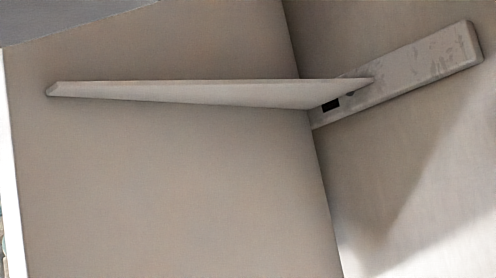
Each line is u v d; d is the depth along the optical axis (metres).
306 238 0.409
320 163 0.456
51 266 0.296
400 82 0.397
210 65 0.401
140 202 0.338
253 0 0.447
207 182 0.371
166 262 0.337
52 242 0.300
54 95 0.322
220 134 0.389
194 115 0.380
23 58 0.319
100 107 0.339
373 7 0.427
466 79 0.378
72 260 0.303
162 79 0.373
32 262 0.291
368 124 0.428
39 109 0.316
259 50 0.435
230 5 0.430
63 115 0.324
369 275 0.424
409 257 0.403
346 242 0.438
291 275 0.391
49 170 0.310
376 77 0.410
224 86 0.360
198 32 0.403
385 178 0.417
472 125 0.375
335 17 0.450
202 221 0.360
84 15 0.092
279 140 0.421
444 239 0.386
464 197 0.377
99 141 0.333
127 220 0.329
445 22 0.389
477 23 0.374
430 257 0.392
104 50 0.352
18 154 0.302
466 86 0.378
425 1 0.399
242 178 0.389
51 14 0.088
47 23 0.090
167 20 0.389
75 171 0.319
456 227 0.381
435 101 0.393
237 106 0.405
